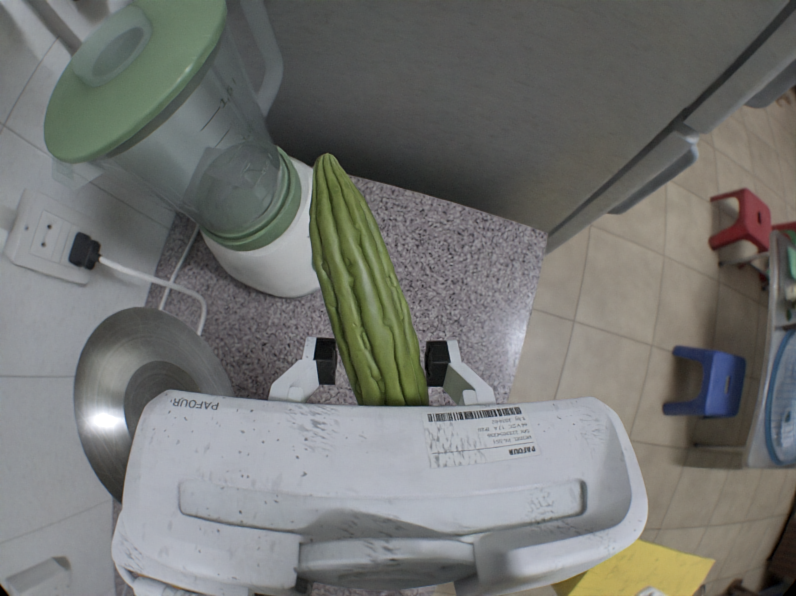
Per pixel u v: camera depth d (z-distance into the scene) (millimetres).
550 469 119
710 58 186
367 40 332
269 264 392
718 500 1156
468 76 348
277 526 100
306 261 424
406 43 324
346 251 159
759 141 1493
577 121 354
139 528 85
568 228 622
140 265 485
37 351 297
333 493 110
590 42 243
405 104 432
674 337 1310
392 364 165
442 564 87
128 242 444
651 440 1240
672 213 1403
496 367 492
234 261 399
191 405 130
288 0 287
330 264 160
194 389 309
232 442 120
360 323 162
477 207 671
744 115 1525
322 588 436
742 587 916
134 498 93
